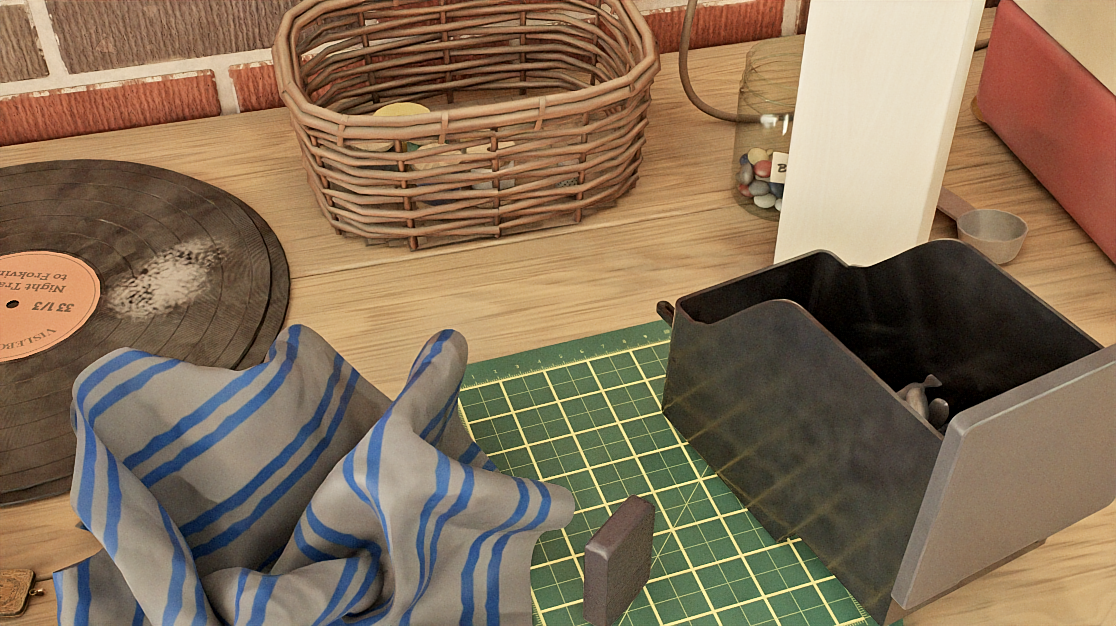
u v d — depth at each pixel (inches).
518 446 26.82
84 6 34.17
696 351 25.12
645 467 26.35
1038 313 22.32
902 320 25.52
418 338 29.52
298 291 30.80
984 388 24.05
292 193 33.76
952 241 23.64
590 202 32.10
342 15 34.13
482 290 30.76
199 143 35.54
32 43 34.48
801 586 24.11
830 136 27.52
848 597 23.91
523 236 32.31
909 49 25.56
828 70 26.60
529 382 28.23
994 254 30.69
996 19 33.65
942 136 26.58
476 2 35.07
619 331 29.44
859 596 22.70
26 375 28.43
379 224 32.51
